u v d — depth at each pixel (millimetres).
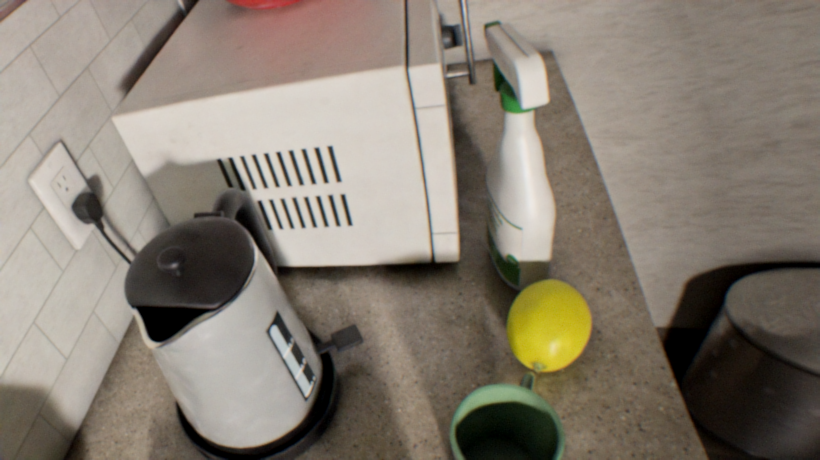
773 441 854
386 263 601
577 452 373
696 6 649
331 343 527
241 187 604
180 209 670
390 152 495
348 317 589
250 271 413
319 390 501
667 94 738
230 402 449
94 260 679
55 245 619
